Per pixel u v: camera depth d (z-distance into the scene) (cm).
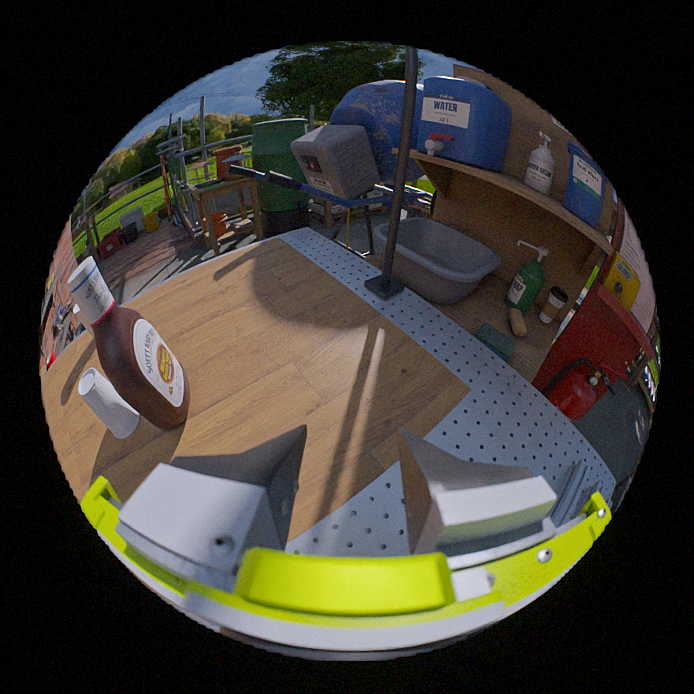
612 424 110.9
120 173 3037.7
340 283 50.5
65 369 31.4
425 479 6.8
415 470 8.1
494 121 34.0
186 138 3720.4
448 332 42.8
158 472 5.7
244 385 33.9
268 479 6.6
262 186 196.3
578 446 27.9
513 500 5.2
